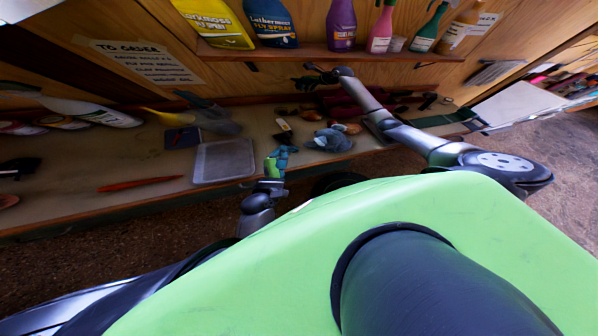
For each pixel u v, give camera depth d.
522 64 1.111
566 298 0.086
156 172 0.468
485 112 1.893
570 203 1.486
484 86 1.343
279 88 0.690
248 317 0.065
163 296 0.069
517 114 1.623
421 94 1.055
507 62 0.950
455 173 0.141
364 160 1.471
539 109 1.457
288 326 0.065
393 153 1.584
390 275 0.054
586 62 1.660
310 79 0.517
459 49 0.756
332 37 0.427
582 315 0.082
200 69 0.504
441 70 0.901
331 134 0.476
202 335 0.061
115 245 0.843
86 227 0.704
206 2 0.288
